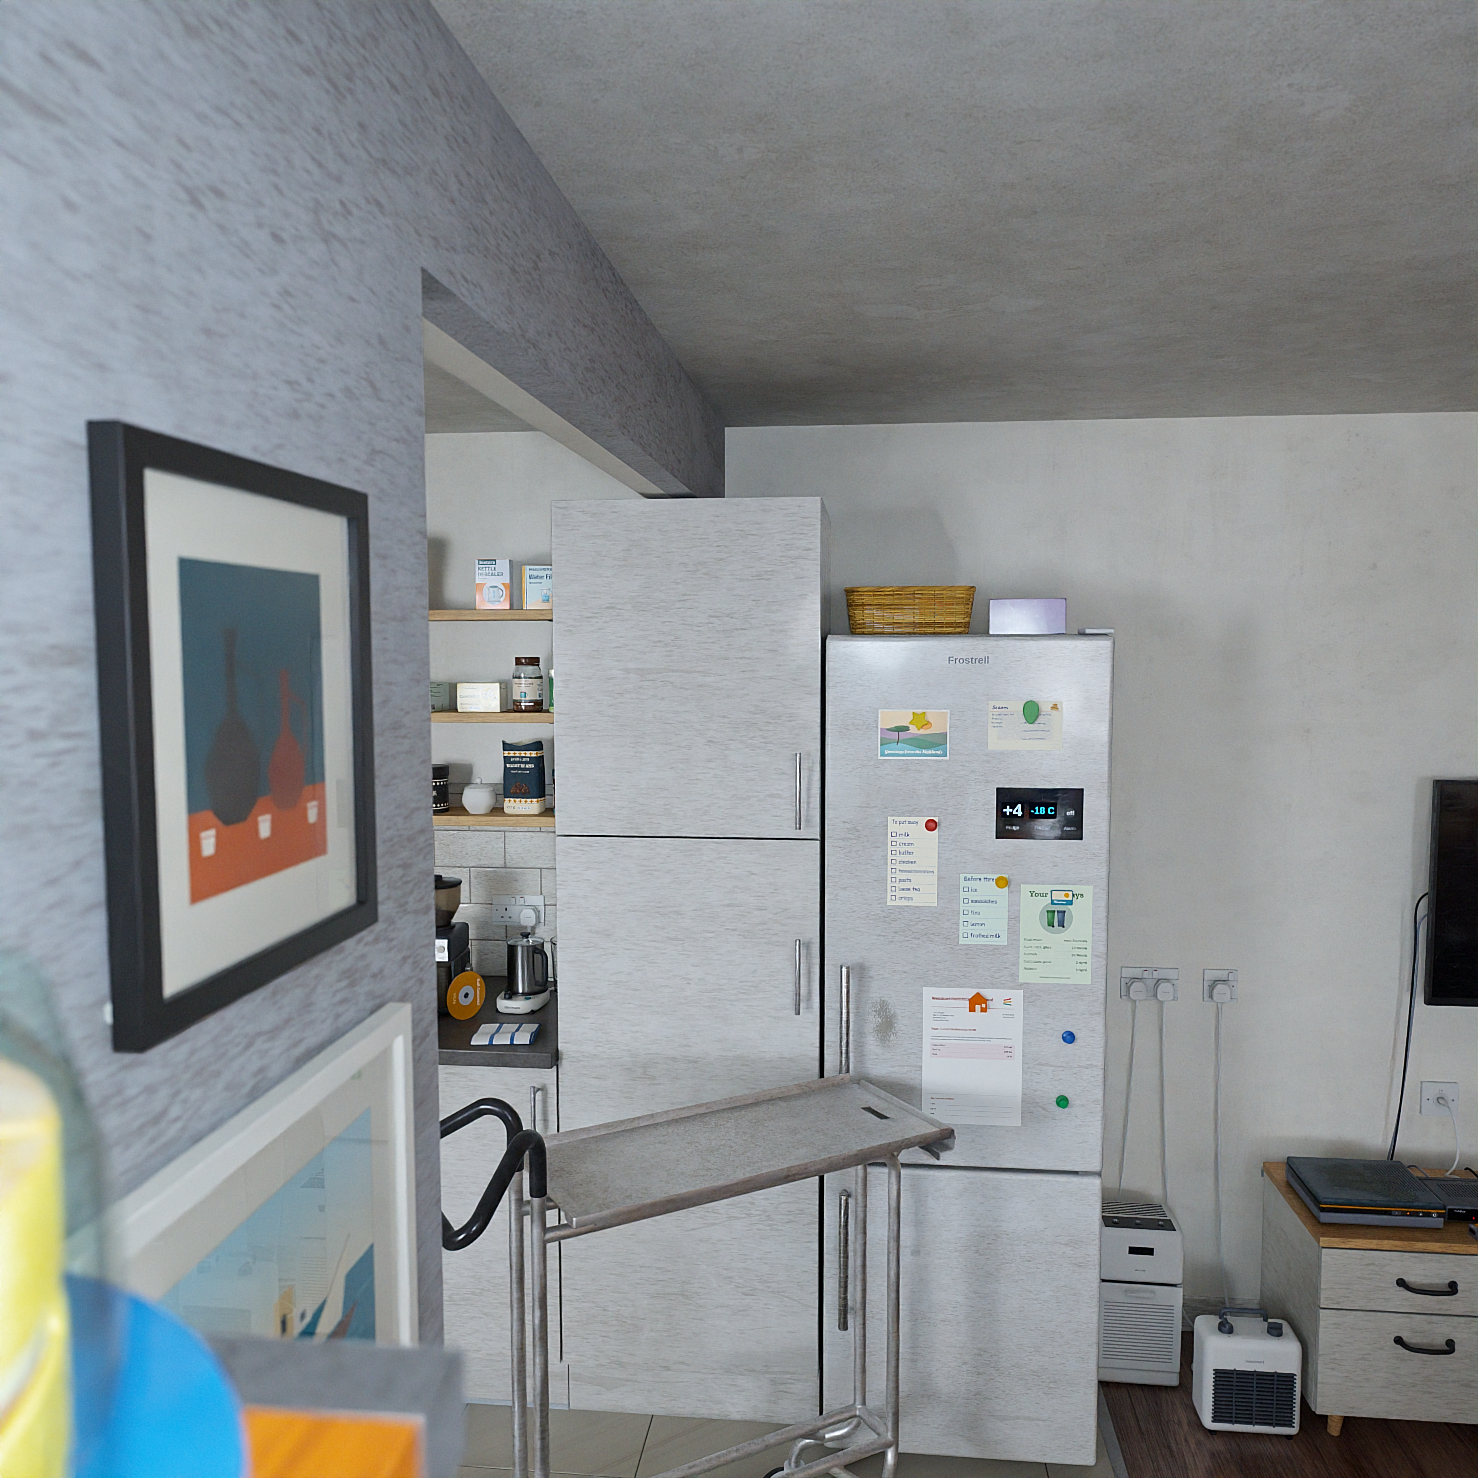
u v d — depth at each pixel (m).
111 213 0.642
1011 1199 2.641
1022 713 2.558
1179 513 3.130
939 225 1.682
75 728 0.615
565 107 1.311
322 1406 0.318
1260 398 2.869
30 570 0.582
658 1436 2.848
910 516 3.204
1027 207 1.613
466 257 1.196
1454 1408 2.756
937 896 2.608
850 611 2.811
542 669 3.343
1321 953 3.176
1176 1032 3.233
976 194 1.566
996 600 2.777
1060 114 1.330
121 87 0.649
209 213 0.736
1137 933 3.224
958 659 2.564
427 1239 1.109
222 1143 0.714
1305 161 1.461
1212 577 3.133
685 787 2.733
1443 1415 2.760
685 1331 2.833
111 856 0.625
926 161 1.459
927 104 1.305
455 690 3.374
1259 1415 2.827
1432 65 1.219
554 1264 2.855
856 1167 2.479
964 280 1.936
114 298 0.645
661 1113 2.379
